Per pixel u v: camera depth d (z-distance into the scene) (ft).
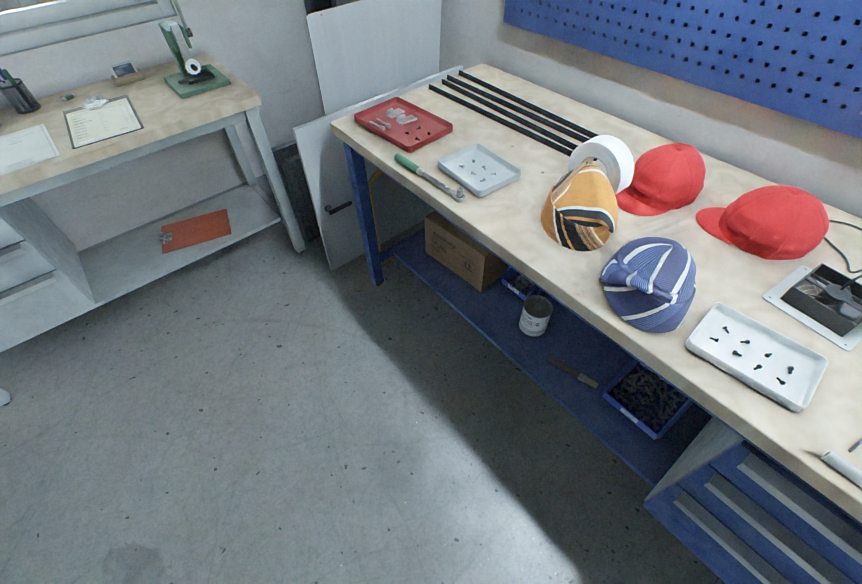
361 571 4.228
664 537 4.333
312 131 4.886
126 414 5.436
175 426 5.306
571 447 4.967
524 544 4.334
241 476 4.876
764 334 2.629
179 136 4.996
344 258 6.783
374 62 5.336
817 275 2.776
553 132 4.355
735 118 3.705
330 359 5.878
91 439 5.231
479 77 5.293
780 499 2.369
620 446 4.377
